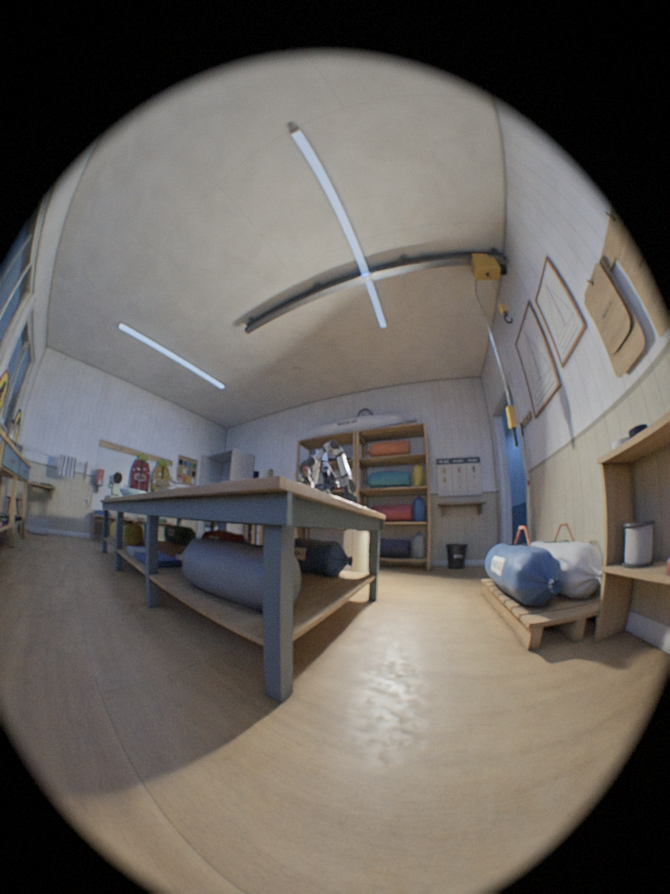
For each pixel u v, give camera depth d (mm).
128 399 3414
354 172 891
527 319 1221
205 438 5462
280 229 1446
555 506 1264
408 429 3491
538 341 1152
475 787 200
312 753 390
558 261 490
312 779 311
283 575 636
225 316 2481
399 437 3840
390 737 432
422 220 1212
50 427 1830
